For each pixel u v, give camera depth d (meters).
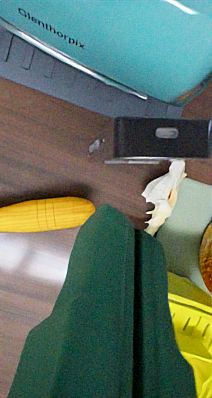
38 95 0.202
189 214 0.237
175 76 0.164
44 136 0.208
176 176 0.213
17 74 0.195
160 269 0.065
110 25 0.145
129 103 0.210
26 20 0.165
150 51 0.152
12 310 0.226
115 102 0.209
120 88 0.200
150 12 0.135
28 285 0.225
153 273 0.062
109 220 0.065
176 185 0.216
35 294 0.227
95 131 0.213
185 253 0.243
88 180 0.219
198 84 0.166
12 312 0.227
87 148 0.214
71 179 0.216
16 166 0.208
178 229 0.238
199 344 0.163
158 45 0.148
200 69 0.155
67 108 0.207
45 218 0.180
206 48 0.144
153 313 0.053
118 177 0.222
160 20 0.137
